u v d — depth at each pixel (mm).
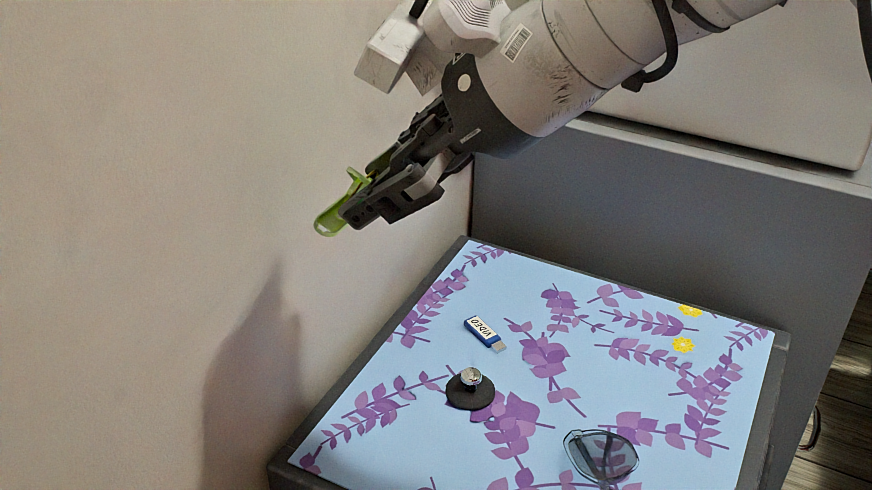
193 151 538
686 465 724
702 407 780
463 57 507
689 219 915
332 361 811
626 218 952
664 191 911
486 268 951
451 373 812
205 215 567
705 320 882
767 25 800
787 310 918
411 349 839
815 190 833
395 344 845
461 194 1008
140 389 556
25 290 445
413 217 894
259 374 692
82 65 438
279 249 666
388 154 611
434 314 884
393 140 798
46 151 432
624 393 793
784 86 823
